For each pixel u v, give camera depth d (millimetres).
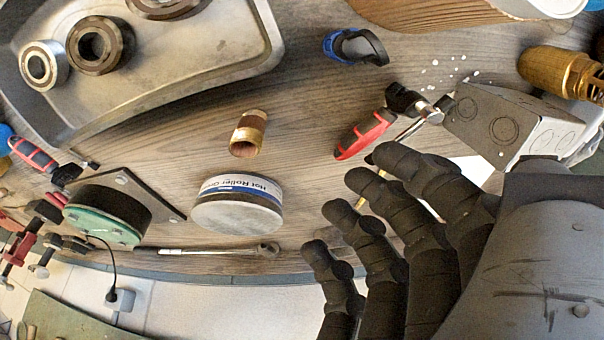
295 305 347
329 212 151
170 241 409
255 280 413
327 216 153
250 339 286
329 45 101
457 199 75
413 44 120
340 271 131
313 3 97
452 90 152
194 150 200
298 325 306
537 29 80
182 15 85
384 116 150
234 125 180
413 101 123
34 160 127
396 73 143
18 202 288
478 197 70
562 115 82
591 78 53
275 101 163
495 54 115
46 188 241
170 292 398
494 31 97
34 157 127
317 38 120
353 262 395
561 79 78
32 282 391
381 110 152
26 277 411
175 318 333
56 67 88
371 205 140
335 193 272
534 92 136
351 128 189
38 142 161
